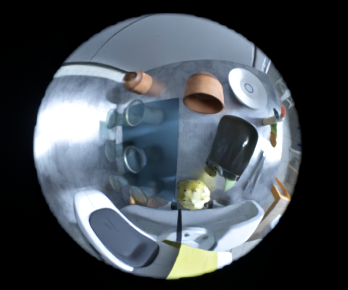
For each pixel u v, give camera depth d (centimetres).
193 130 23.9
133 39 11.8
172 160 27.0
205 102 20.9
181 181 24.5
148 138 30.0
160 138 28.0
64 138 17.3
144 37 12.0
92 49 7.1
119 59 21.9
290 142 31.7
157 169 29.6
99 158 32.1
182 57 24.8
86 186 25.5
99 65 21.3
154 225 8.7
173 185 27.7
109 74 28.5
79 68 12.4
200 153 23.7
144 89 27.8
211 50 16.4
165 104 26.2
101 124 31.7
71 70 8.6
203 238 5.4
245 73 12.1
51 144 11.0
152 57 25.0
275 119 8.1
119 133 37.4
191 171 25.2
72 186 19.1
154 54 23.0
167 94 26.0
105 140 34.3
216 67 17.9
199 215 9.8
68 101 15.4
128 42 12.8
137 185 35.1
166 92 26.0
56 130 13.1
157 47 18.7
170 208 15.4
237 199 19.1
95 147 30.3
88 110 25.1
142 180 33.3
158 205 32.0
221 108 16.7
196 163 24.4
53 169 11.2
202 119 22.5
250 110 16.1
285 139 41.5
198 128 23.3
